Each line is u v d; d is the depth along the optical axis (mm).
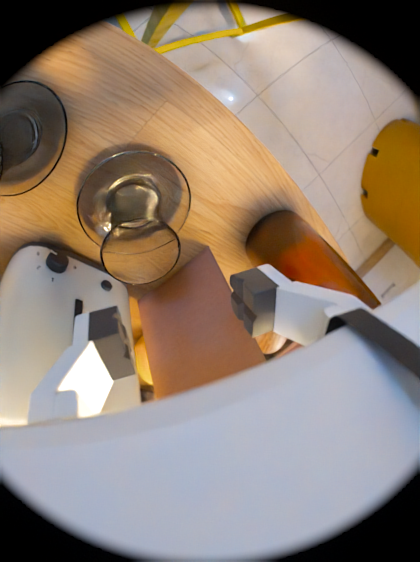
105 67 140
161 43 616
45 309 181
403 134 959
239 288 86
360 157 1221
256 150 239
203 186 254
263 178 265
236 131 219
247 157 242
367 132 1097
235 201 277
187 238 294
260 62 753
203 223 286
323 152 1155
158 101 179
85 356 60
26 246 216
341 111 982
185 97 182
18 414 116
